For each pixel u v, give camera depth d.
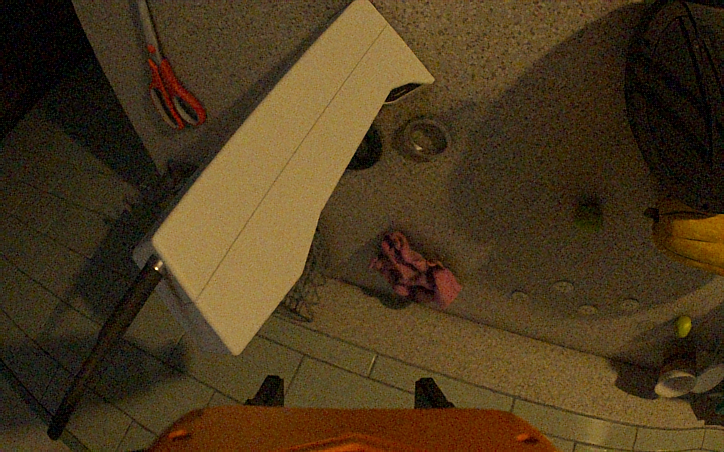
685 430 0.415
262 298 0.188
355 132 0.248
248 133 0.201
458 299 0.563
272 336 0.633
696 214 0.233
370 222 0.509
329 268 0.648
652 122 0.210
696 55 0.167
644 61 0.195
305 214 0.213
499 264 0.467
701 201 0.213
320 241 0.594
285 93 0.220
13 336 0.683
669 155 0.214
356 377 0.577
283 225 0.203
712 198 0.207
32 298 0.737
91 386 0.608
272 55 0.367
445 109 0.339
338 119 0.241
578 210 0.343
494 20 0.261
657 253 0.345
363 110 0.257
